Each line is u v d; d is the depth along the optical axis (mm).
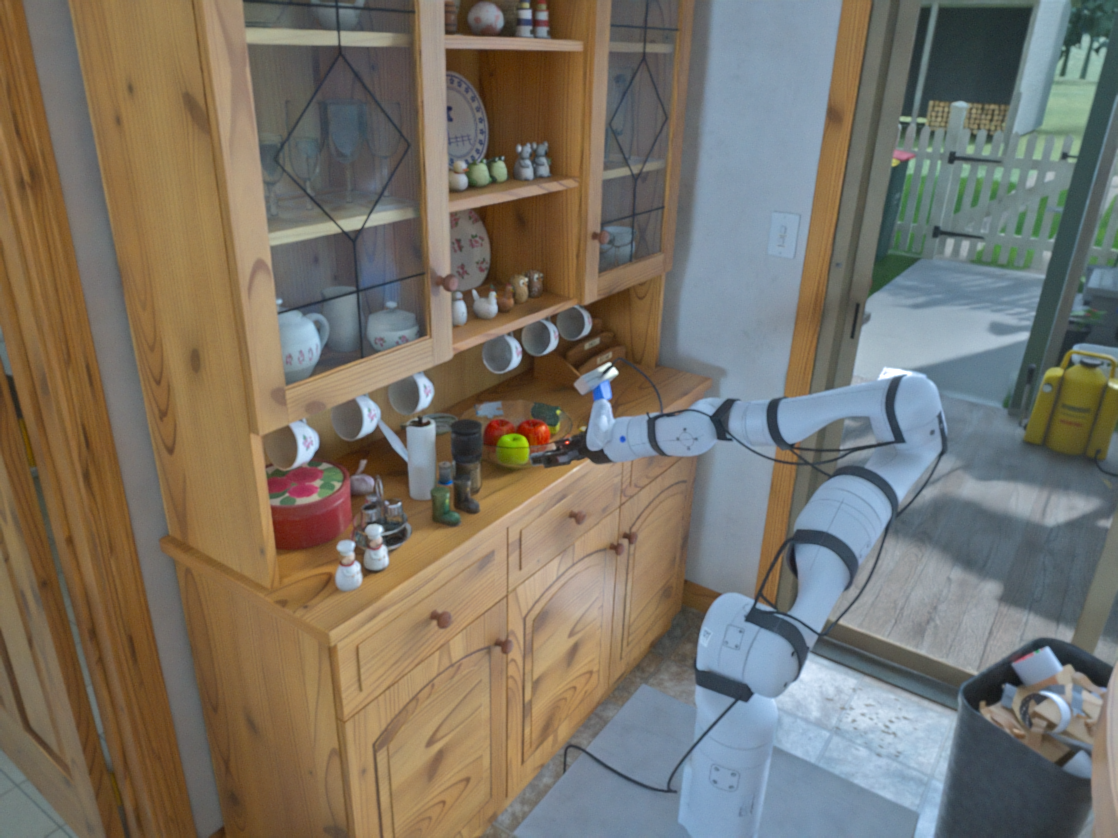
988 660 2369
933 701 2399
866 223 2168
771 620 905
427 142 1384
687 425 1294
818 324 2216
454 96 1818
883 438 1142
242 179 1119
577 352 2233
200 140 1099
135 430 1443
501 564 1665
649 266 2146
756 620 907
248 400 1235
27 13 1153
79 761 1698
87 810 1783
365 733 1436
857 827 1060
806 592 936
